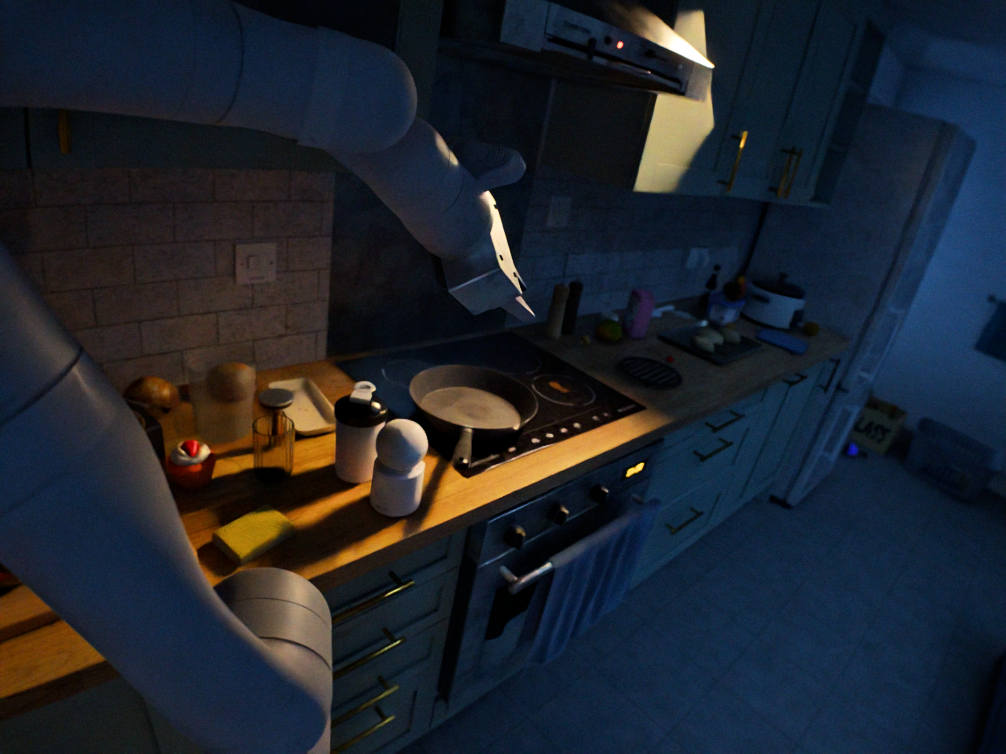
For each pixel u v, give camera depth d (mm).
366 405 934
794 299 2233
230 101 299
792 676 1867
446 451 1110
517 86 1405
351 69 330
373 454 974
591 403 1405
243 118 317
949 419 3489
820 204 2258
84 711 669
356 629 976
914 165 2109
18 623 598
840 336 2409
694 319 2219
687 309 2328
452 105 1307
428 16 839
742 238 2634
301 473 982
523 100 1437
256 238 1140
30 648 593
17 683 552
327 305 1321
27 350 212
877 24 1936
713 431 1652
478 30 820
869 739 1666
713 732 1638
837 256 2400
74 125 605
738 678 1833
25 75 235
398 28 821
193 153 711
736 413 1778
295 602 360
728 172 1642
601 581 1373
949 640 2110
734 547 2457
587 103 1419
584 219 1806
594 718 1629
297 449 1040
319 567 805
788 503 2842
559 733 1569
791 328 2367
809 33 1638
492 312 1709
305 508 907
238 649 287
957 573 2521
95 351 1018
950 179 2186
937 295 3422
